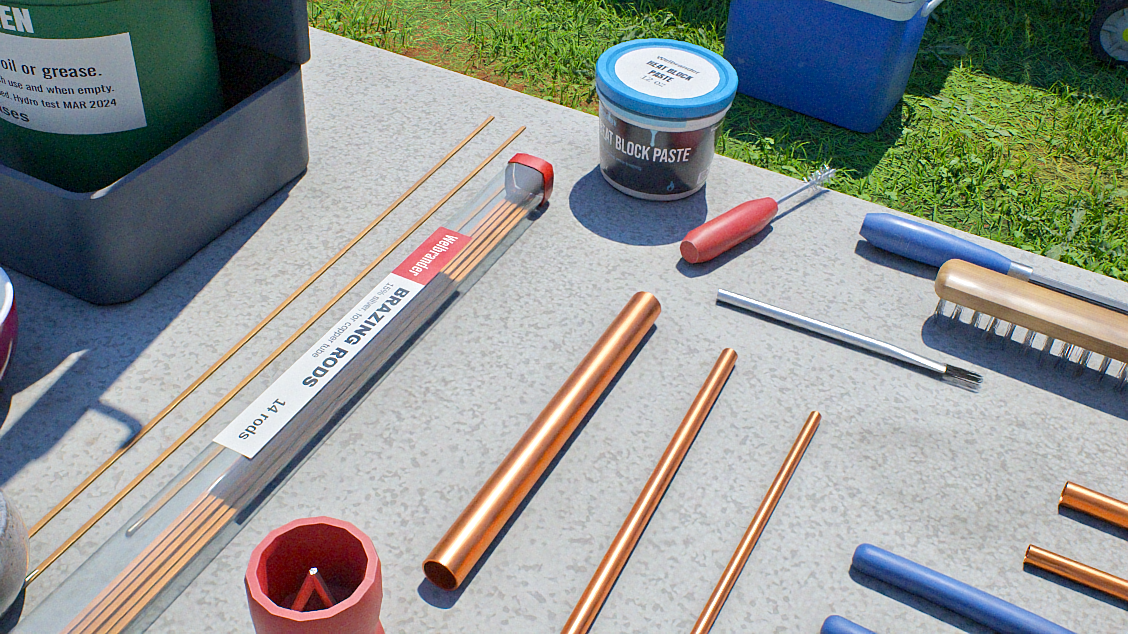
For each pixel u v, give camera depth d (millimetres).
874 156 2261
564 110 832
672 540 530
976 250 695
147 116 630
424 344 624
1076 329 621
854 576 522
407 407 585
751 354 636
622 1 2738
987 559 535
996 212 2135
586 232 716
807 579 518
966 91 2456
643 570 516
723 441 582
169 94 633
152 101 628
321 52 874
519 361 618
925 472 576
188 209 646
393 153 771
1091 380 640
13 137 634
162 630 474
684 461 570
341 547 438
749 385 617
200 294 643
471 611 492
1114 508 551
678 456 561
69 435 554
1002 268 691
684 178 735
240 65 731
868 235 714
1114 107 2451
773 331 653
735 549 529
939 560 532
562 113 828
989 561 534
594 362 594
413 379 602
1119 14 2568
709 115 705
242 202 690
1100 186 2235
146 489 532
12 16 577
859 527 544
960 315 677
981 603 499
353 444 563
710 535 534
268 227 696
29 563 495
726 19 2580
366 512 530
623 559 511
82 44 589
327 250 683
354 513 529
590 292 669
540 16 2644
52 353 598
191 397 580
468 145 785
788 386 618
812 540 536
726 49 2381
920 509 556
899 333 660
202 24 642
